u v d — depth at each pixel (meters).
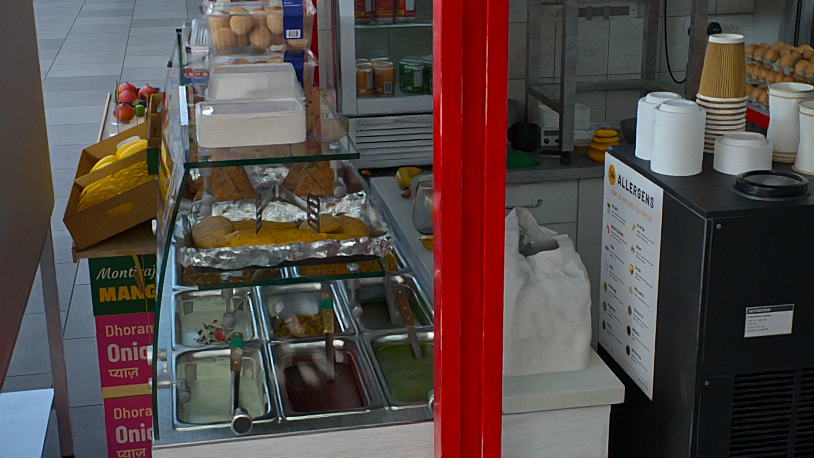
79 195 3.633
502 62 1.695
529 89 4.133
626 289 2.153
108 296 3.363
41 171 3.166
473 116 1.736
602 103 4.287
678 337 1.940
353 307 1.909
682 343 1.925
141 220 3.321
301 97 2.013
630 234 2.115
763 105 3.605
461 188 1.742
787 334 1.897
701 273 1.836
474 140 1.748
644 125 2.092
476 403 1.882
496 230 1.772
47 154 3.335
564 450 2.059
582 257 3.947
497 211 1.763
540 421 2.032
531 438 2.039
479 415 1.882
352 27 3.605
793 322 1.893
